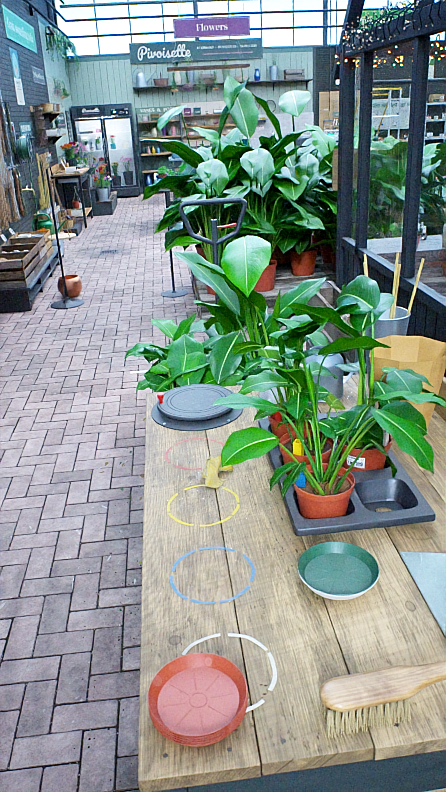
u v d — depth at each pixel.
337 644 1.127
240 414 1.999
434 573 1.281
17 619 2.318
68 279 6.374
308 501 1.389
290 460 1.552
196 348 2.624
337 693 0.957
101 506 2.975
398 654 1.099
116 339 5.203
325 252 6.070
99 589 2.456
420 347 1.869
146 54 13.713
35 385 4.376
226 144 5.275
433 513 1.382
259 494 1.583
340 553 1.311
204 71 14.013
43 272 6.682
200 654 1.068
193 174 5.170
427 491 1.558
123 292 6.591
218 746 0.953
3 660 2.144
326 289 3.358
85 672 2.081
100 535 2.768
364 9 13.730
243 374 2.704
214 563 1.348
